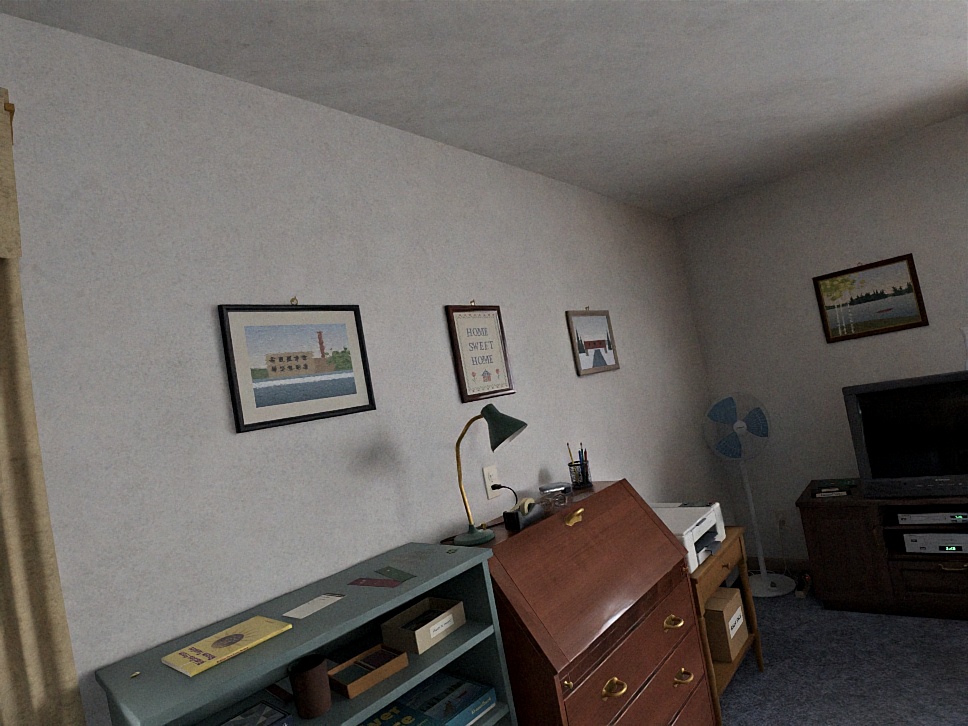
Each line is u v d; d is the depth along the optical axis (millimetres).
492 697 1264
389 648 1188
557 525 1620
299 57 1355
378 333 1592
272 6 1166
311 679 994
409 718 1201
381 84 1541
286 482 1299
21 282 974
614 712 1395
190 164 1259
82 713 886
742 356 3370
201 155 1283
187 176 1249
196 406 1176
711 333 3490
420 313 1732
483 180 2112
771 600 2933
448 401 1753
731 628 2164
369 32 1314
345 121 1643
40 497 901
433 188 1887
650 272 3164
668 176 2766
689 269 3555
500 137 2011
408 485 1571
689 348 3406
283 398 1323
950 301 2645
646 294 3062
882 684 2020
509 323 2068
